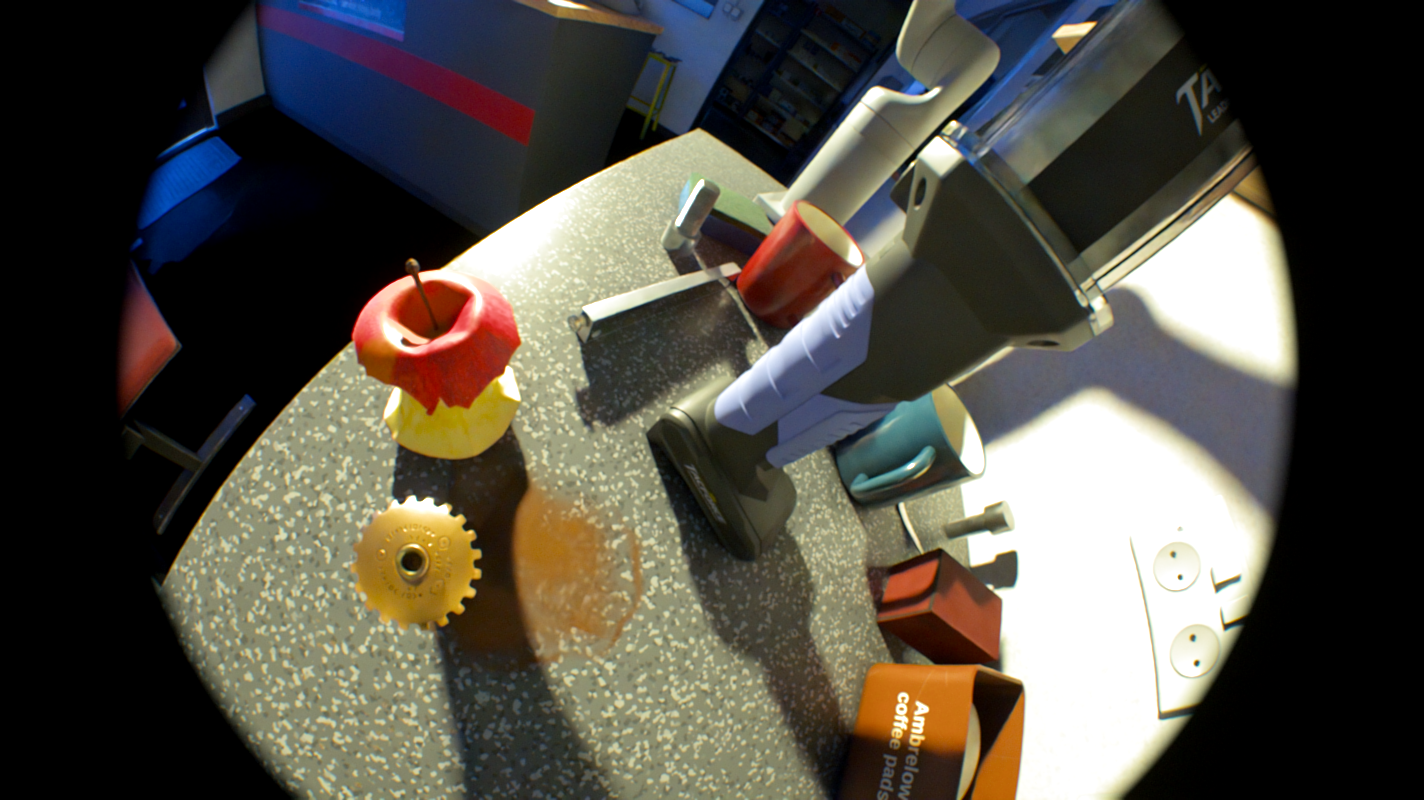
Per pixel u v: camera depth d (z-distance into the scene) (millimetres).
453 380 88
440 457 118
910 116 290
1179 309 170
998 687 141
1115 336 237
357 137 925
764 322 298
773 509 170
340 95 777
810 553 198
